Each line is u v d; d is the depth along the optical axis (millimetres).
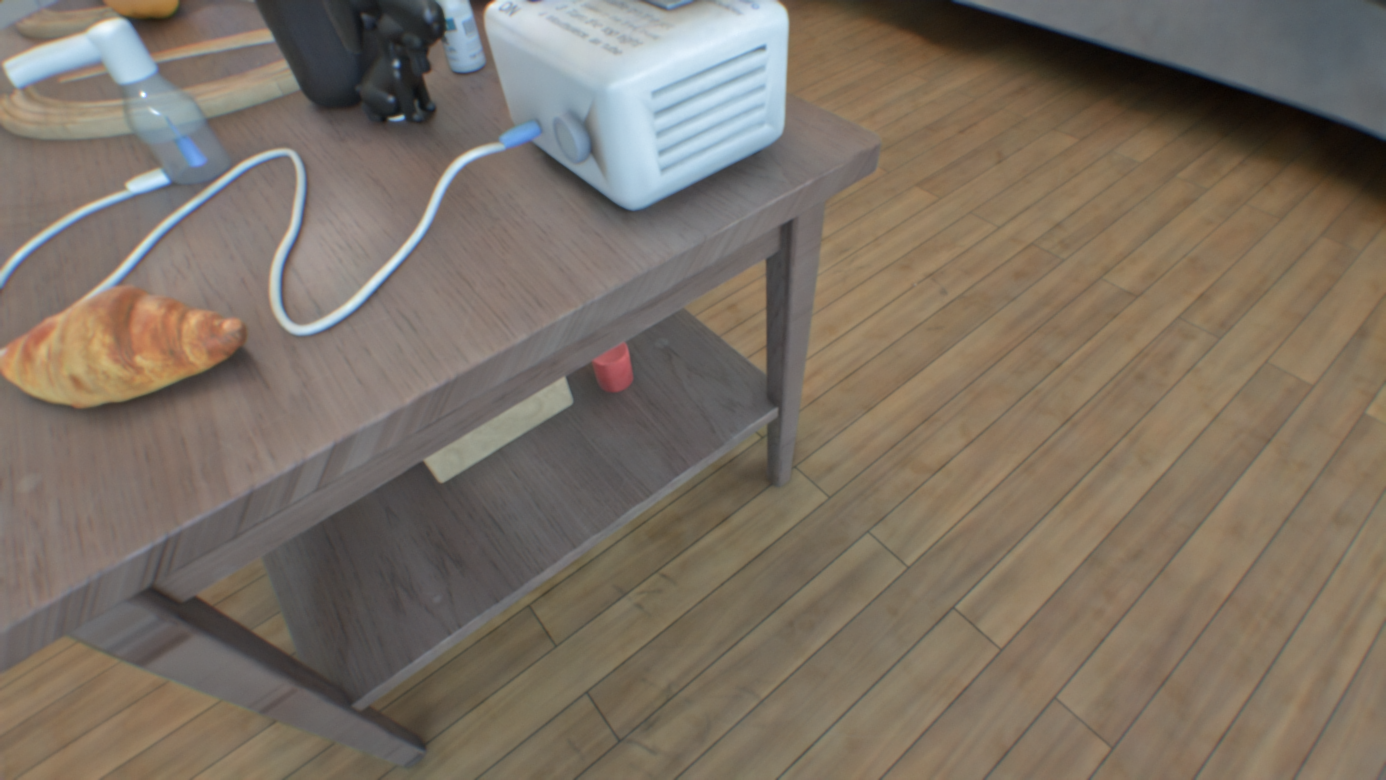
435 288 352
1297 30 919
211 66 582
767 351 585
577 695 611
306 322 341
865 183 1124
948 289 938
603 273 351
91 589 254
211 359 308
